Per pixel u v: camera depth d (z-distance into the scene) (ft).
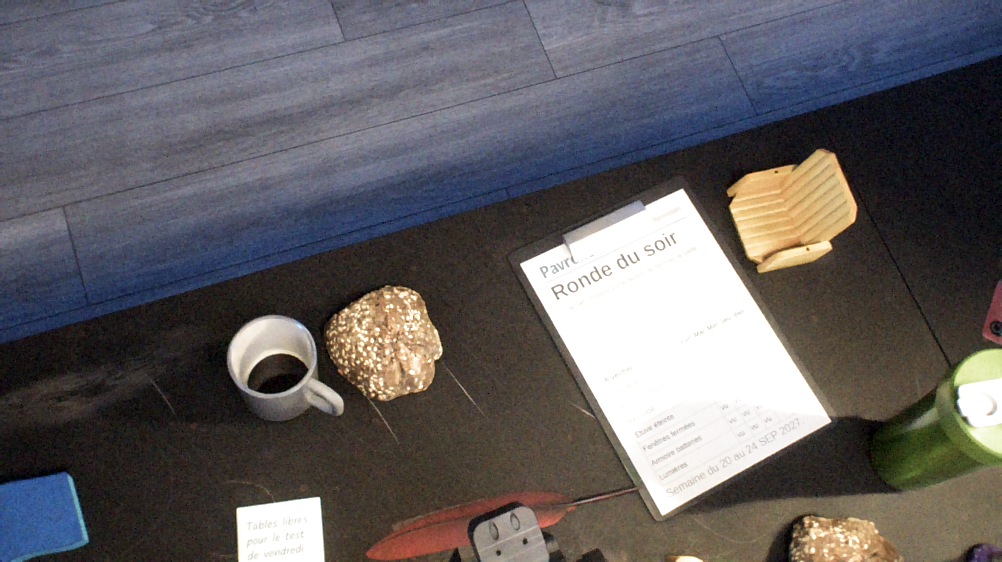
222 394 3.586
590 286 3.876
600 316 3.837
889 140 4.275
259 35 6.928
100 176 6.438
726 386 3.793
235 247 6.369
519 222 3.952
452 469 3.581
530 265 3.879
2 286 6.122
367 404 3.630
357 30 7.031
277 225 6.453
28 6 6.805
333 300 3.754
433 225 3.907
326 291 3.763
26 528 3.281
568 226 3.959
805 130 4.248
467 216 3.936
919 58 7.472
